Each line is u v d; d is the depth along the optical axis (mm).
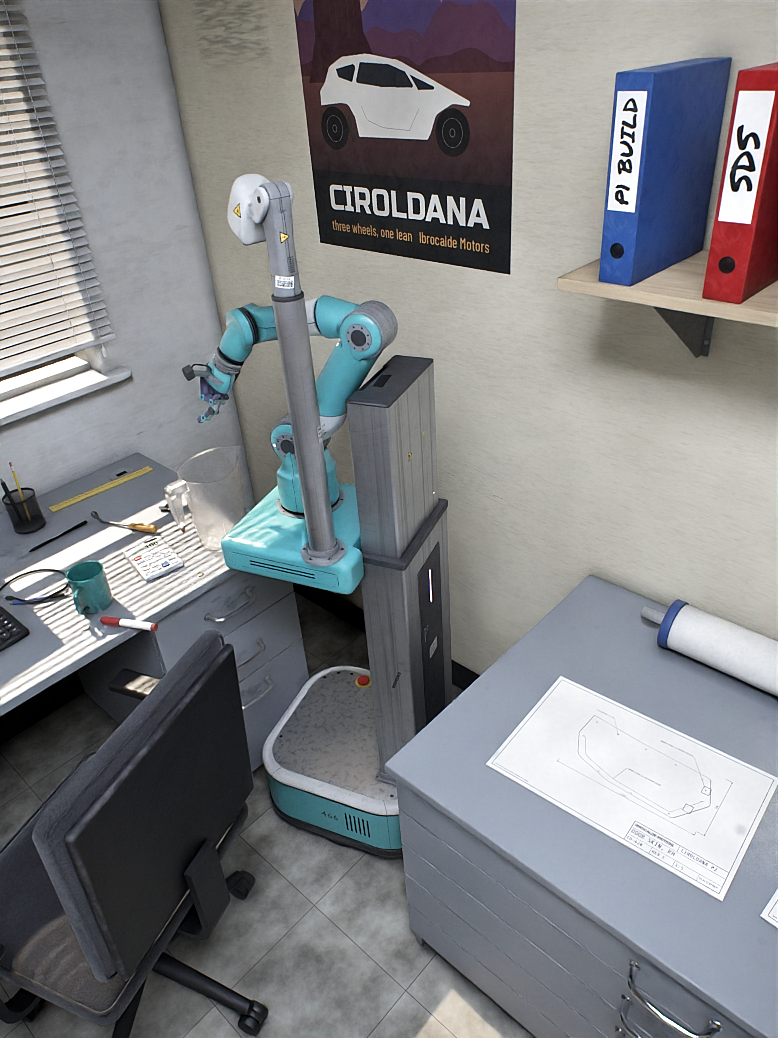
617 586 1812
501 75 1446
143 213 2161
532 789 1352
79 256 2044
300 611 2845
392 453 1371
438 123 1586
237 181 1153
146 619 1701
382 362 2031
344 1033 1644
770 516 1476
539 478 1837
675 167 1158
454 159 1599
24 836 1577
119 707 2294
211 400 1551
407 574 1512
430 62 1536
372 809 1832
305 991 1721
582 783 1356
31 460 2160
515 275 1626
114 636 1656
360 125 1727
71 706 2512
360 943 1803
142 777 1115
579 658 1620
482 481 1975
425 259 1772
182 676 1212
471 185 1599
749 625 1619
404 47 1561
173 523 2026
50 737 2405
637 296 1173
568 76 1363
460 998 1688
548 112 1417
